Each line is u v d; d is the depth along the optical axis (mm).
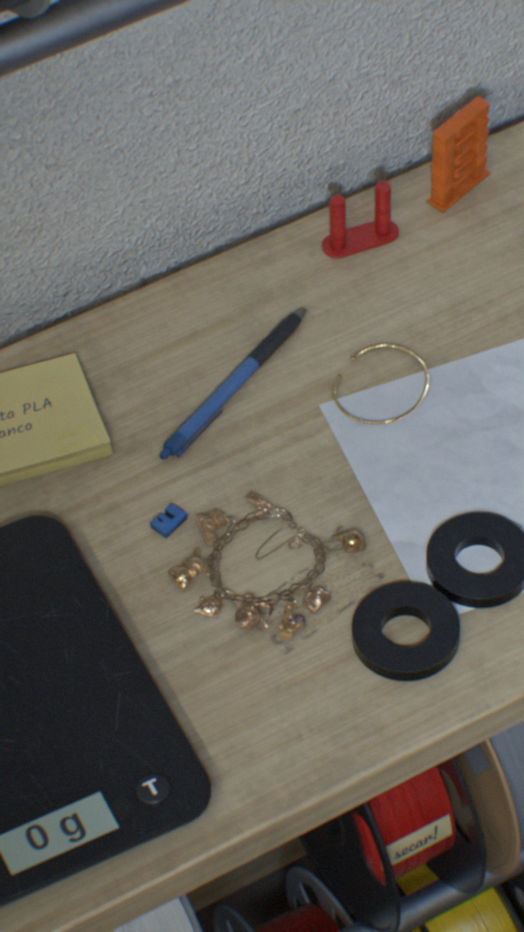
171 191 1599
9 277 1579
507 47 1666
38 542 1467
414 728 1408
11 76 1458
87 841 1351
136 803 1363
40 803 1365
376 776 1398
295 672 1431
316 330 1579
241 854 1383
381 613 1441
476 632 1444
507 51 1669
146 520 1496
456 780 1630
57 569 1455
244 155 1610
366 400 1545
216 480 1512
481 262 1609
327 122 1628
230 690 1425
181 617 1455
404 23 1598
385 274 1605
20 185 1526
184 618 1455
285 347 1572
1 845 1350
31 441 1522
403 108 1656
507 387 1548
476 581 1452
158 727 1391
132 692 1405
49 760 1381
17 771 1377
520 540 1469
